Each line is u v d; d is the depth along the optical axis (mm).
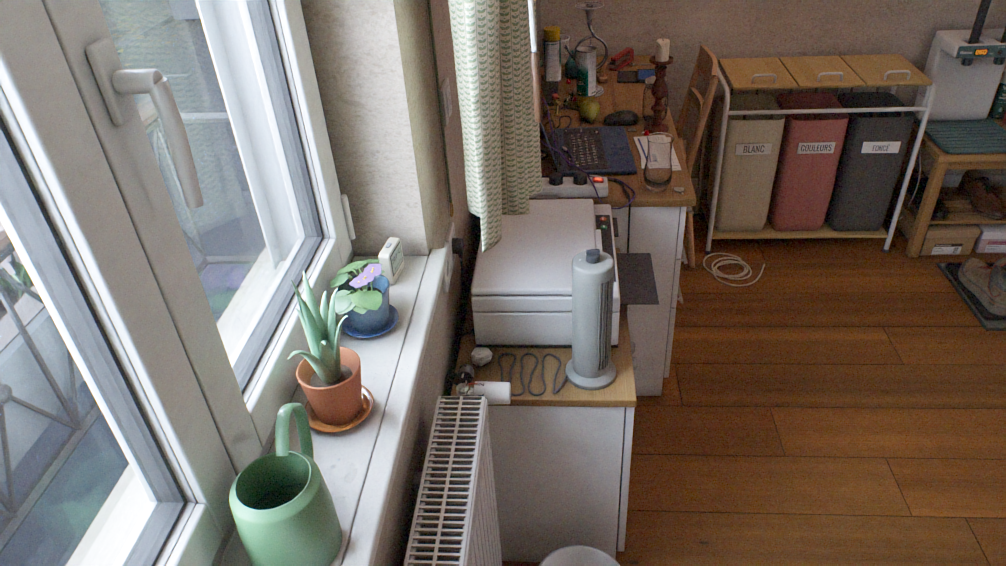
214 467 835
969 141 2717
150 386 713
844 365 2430
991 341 2486
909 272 2840
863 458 2106
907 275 2825
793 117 2960
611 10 2823
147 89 632
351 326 1239
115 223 654
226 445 868
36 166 574
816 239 3070
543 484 1705
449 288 1677
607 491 1703
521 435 1612
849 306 2687
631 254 1869
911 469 2064
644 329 2205
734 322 2648
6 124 554
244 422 913
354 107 1252
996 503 1955
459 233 1835
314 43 1191
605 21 2849
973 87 2782
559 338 1647
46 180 582
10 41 530
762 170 2819
